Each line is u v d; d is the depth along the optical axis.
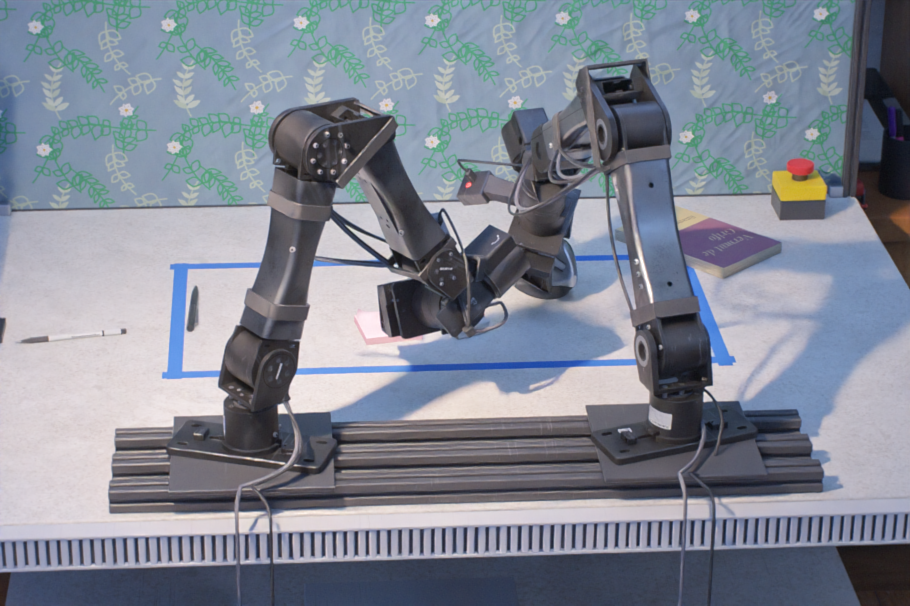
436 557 2.796
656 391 2.833
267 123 3.590
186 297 3.342
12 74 3.531
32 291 3.357
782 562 3.790
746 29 3.581
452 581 3.490
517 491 2.821
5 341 3.211
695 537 2.810
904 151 3.816
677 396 2.848
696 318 2.846
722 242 3.483
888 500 2.837
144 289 3.365
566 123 3.006
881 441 2.965
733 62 3.601
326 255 3.476
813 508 2.819
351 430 2.919
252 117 3.584
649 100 2.906
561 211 3.216
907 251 3.831
